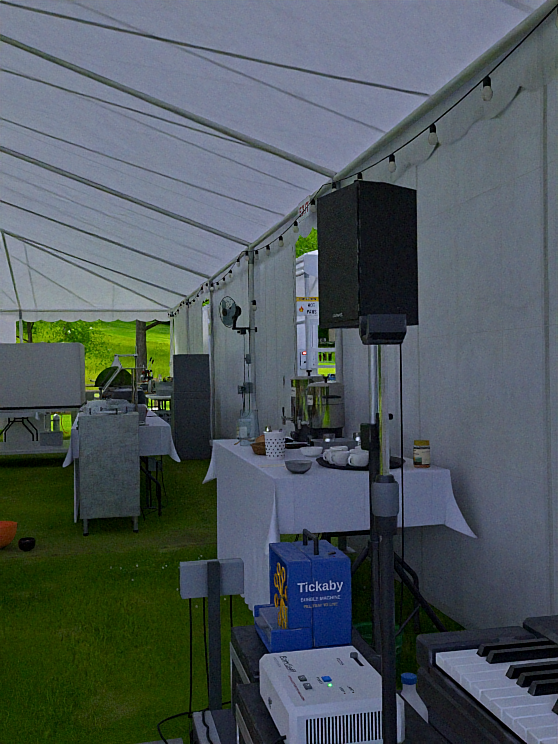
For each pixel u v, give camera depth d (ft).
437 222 12.769
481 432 11.412
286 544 7.630
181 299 49.439
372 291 9.400
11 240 45.767
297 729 4.804
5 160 27.050
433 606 13.446
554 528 9.653
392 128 13.986
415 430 13.803
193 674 10.664
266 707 5.665
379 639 9.236
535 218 9.944
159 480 28.893
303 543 7.576
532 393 10.074
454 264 12.195
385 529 4.037
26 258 47.797
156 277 43.205
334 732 4.854
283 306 23.328
